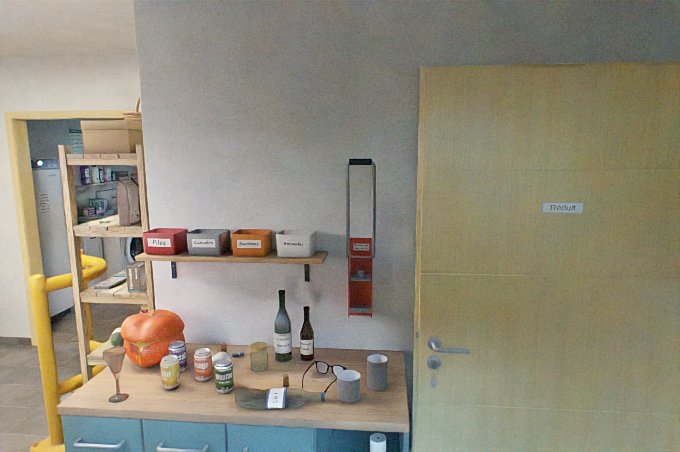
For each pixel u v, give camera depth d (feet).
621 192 5.426
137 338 6.188
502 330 5.831
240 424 5.281
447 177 5.588
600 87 5.263
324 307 6.974
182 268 7.089
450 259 5.747
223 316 7.154
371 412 5.291
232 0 6.375
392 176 6.559
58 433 9.322
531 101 5.357
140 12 6.518
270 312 7.070
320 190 6.689
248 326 7.142
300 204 6.751
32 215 14.120
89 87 12.966
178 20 6.489
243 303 7.088
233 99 6.595
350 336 7.010
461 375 5.980
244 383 5.957
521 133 5.425
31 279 8.750
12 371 12.745
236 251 6.454
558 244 5.592
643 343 5.689
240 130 6.658
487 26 6.120
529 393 5.932
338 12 6.269
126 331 6.249
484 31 6.133
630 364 5.747
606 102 5.282
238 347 7.032
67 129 19.902
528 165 5.476
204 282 7.092
